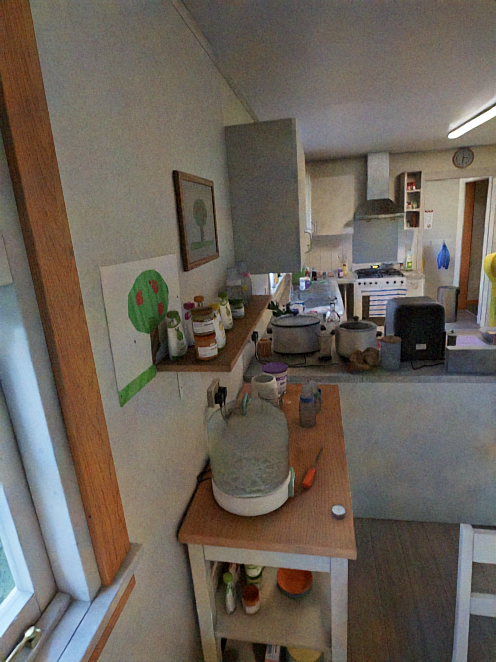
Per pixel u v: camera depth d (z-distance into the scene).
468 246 6.118
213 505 1.151
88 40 0.717
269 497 1.071
